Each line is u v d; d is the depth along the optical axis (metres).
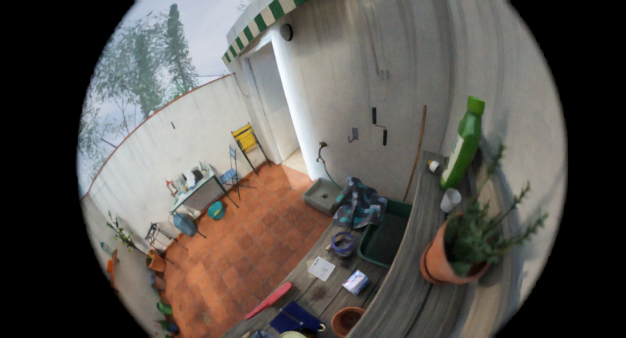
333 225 0.653
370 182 1.456
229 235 1.530
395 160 1.113
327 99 1.178
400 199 1.313
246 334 0.193
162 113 1.020
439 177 0.320
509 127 0.096
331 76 1.012
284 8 0.553
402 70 0.677
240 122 2.207
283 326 0.266
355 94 0.995
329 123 1.334
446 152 0.634
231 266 1.149
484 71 0.157
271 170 2.644
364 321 0.116
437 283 0.114
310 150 1.780
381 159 1.202
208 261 1.159
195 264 1.075
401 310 0.114
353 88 0.973
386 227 0.576
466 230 0.089
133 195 0.678
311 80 1.144
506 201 0.082
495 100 0.137
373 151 1.210
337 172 1.706
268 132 2.391
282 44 1.035
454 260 0.104
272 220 1.699
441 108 0.647
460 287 0.093
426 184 0.316
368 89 0.907
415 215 0.259
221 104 1.817
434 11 0.285
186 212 1.576
